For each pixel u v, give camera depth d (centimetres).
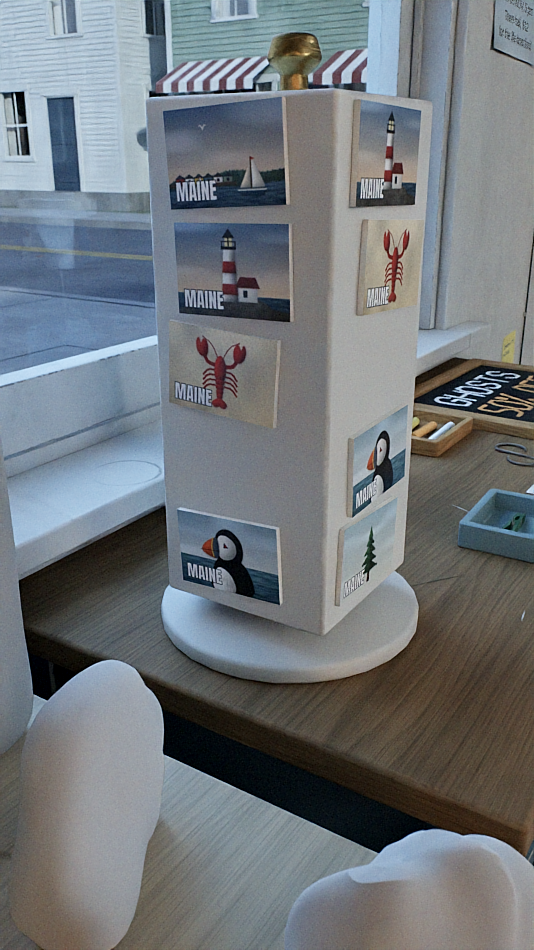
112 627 57.0
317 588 49.4
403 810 43.8
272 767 52.6
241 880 37.0
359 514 51.3
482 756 44.7
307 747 46.2
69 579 63.5
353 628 54.2
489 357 155.8
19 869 31.1
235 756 54.2
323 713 48.2
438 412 98.8
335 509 48.3
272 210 43.2
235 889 36.6
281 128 41.1
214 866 37.8
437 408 101.8
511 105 139.1
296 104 40.7
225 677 51.5
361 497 50.2
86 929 32.3
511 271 156.8
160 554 67.5
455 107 117.7
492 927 27.1
